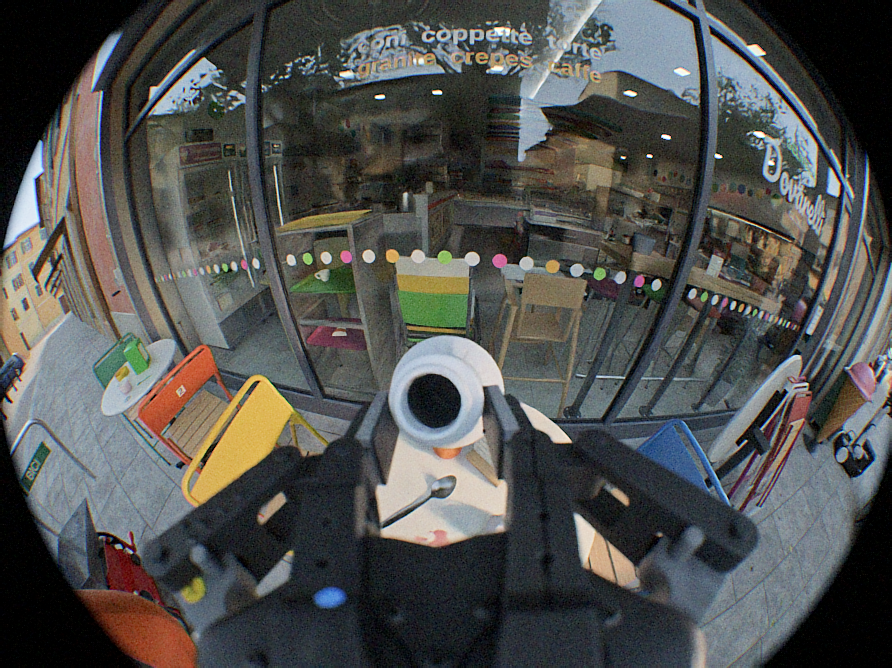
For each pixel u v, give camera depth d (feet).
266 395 1.959
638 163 20.505
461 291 3.516
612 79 5.699
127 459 2.214
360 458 0.196
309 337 4.466
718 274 2.736
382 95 10.340
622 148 17.661
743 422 1.485
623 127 11.317
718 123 4.302
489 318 8.042
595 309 8.882
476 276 11.101
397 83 8.807
